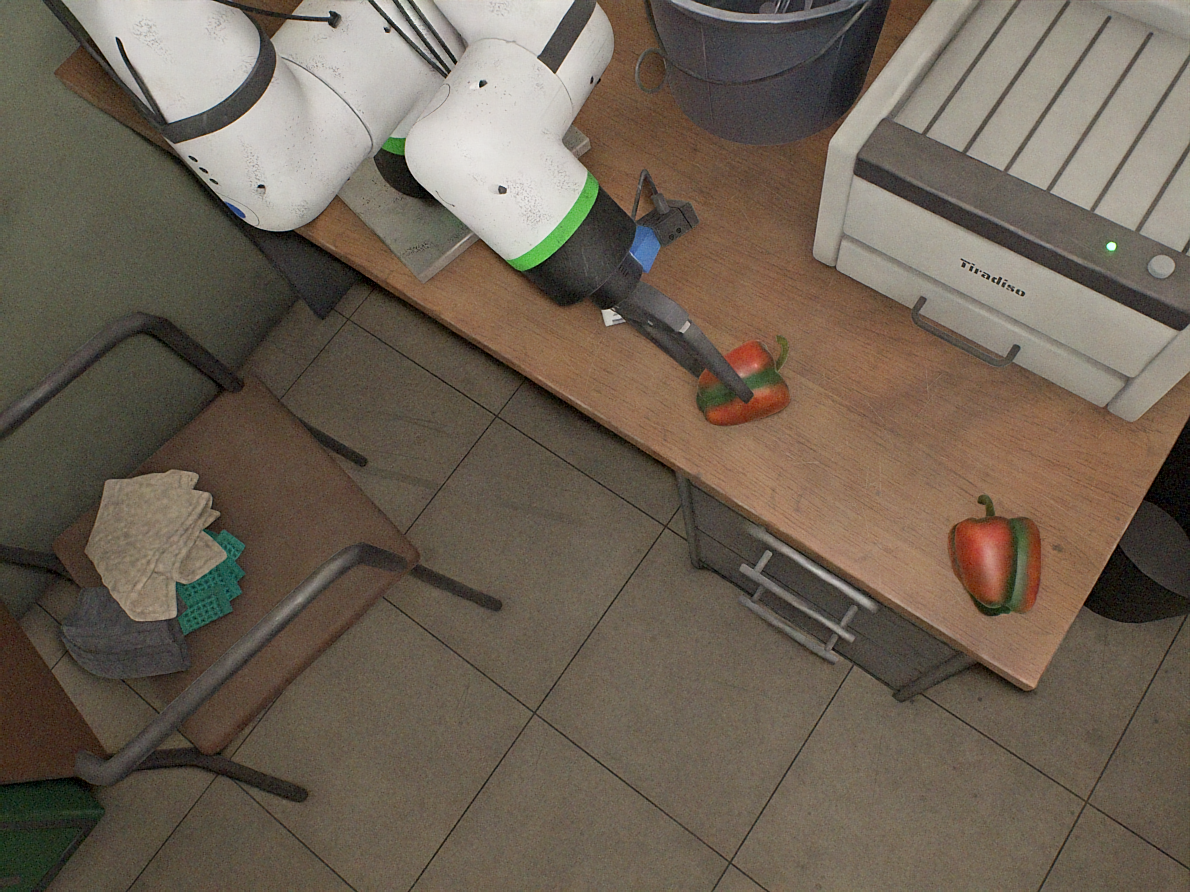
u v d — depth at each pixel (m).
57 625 1.781
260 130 0.795
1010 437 0.918
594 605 1.668
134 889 1.594
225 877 1.583
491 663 1.654
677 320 0.802
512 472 1.777
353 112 0.872
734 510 1.170
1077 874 1.431
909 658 1.252
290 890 1.563
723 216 1.046
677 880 1.496
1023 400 0.930
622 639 1.641
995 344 0.925
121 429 1.751
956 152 0.812
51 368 1.550
